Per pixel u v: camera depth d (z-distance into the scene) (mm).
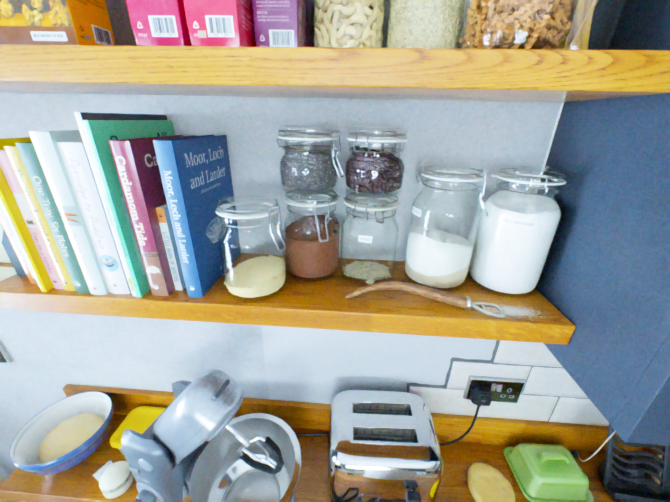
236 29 337
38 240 483
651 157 354
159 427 580
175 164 416
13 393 948
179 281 519
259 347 793
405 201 601
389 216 509
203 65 345
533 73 326
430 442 642
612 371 393
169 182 424
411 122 540
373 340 756
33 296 508
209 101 549
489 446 856
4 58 357
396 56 328
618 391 383
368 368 797
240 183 610
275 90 407
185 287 535
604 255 413
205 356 821
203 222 499
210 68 346
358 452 619
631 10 389
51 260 500
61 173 424
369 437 677
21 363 886
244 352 804
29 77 364
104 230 463
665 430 357
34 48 350
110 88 434
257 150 580
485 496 720
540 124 527
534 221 460
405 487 612
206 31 340
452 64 327
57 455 749
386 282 501
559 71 323
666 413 346
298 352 790
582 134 464
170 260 502
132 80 357
